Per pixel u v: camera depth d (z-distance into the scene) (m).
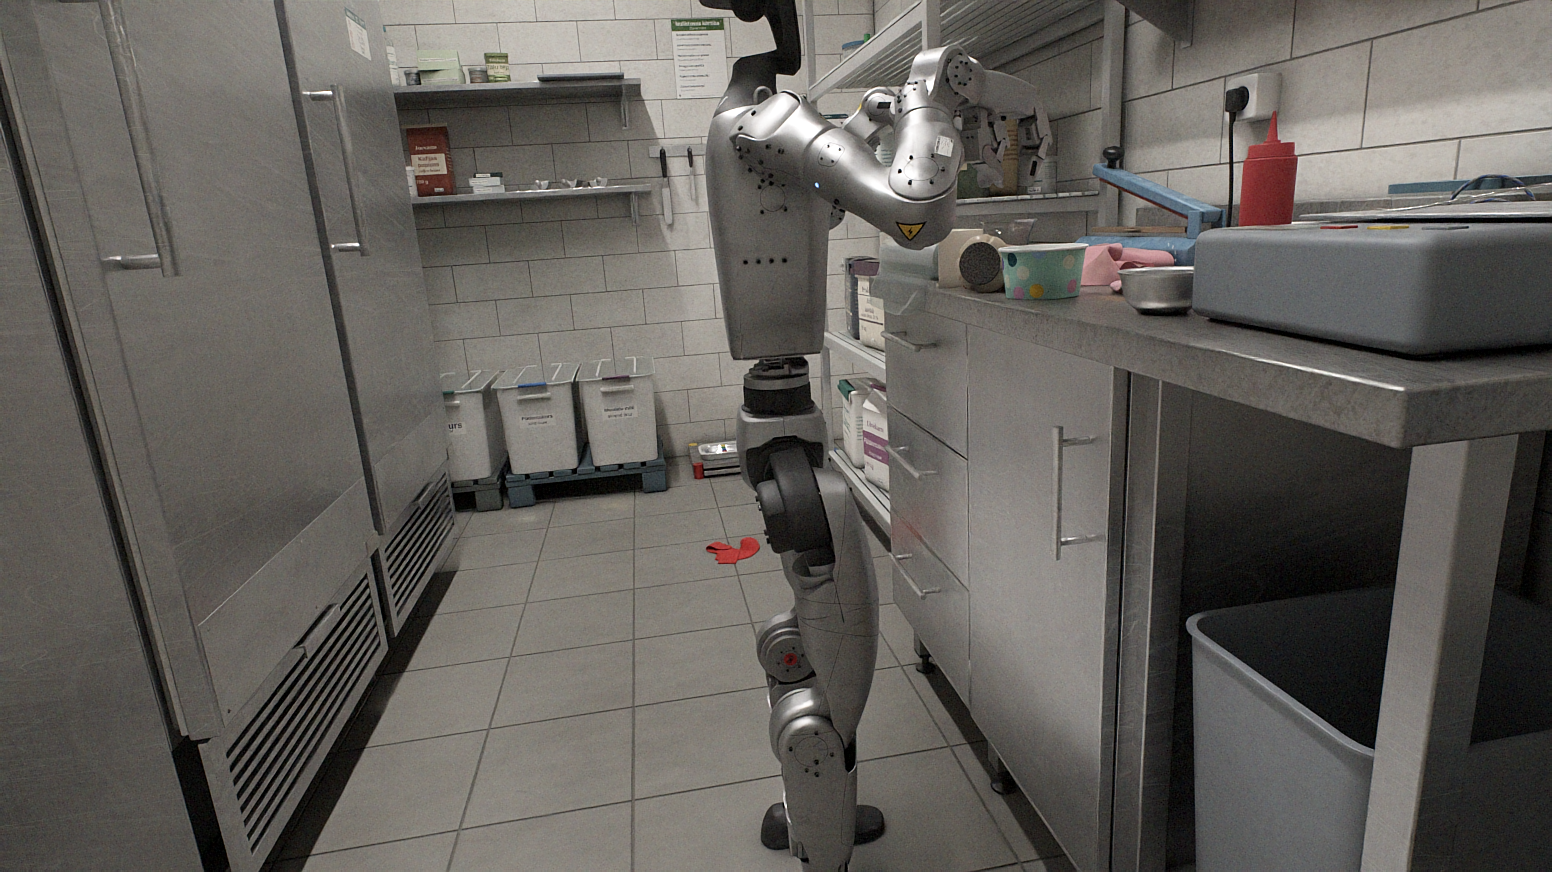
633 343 3.494
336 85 1.634
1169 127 1.611
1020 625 1.163
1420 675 0.588
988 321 1.093
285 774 1.301
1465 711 0.589
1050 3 1.744
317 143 1.647
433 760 1.619
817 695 1.037
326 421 1.552
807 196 0.917
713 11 3.257
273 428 1.333
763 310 0.949
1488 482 0.546
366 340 1.818
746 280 0.934
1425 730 0.589
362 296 1.821
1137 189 1.458
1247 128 1.409
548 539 2.751
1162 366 0.732
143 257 0.988
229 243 1.251
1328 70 1.237
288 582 1.328
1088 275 1.211
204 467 1.119
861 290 2.510
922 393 1.482
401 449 1.984
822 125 0.799
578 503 3.095
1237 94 1.342
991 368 1.172
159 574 1.034
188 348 1.110
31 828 1.074
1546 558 1.001
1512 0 0.976
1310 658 0.916
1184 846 1.028
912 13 1.710
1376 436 0.523
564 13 3.164
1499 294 0.559
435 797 1.511
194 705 1.078
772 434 1.011
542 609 2.241
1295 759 0.734
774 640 1.238
